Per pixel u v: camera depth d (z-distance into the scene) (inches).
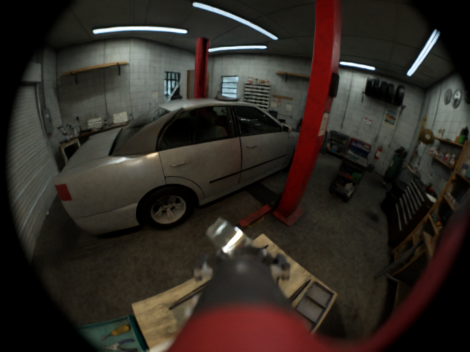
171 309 11.49
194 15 69.51
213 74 210.09
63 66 40.72
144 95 128.78
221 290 2.57
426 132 46.43
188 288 15.30
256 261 5.03
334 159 160.62
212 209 74.07
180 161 48.83
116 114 107.53
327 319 23.42
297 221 70.06
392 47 41.86
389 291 22.58
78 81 62.15
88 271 23.95
